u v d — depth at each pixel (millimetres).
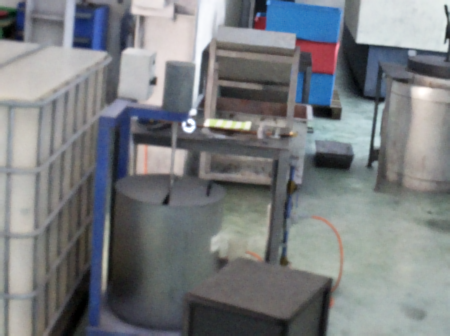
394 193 6165
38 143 2768
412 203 5964
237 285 2555
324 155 6638
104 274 4105
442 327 3970
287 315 2385
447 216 5744
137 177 3503
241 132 3912
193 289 2481
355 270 4594
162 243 3221
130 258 3251
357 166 6811
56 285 3147
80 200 3453
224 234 4914
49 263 2971
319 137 7670
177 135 3734
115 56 6925
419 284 4487
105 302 3432
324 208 5633
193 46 5388
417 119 6285
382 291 4341
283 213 3971
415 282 4510
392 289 4382
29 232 2733
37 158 2773
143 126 3818
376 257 4829
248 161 5635
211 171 5871
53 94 2854
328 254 4793
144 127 3802
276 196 3753
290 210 3889
